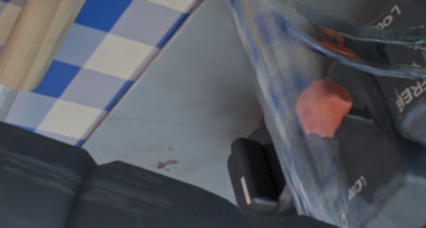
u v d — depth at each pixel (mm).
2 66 380
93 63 422
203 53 426
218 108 462
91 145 465
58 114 446
